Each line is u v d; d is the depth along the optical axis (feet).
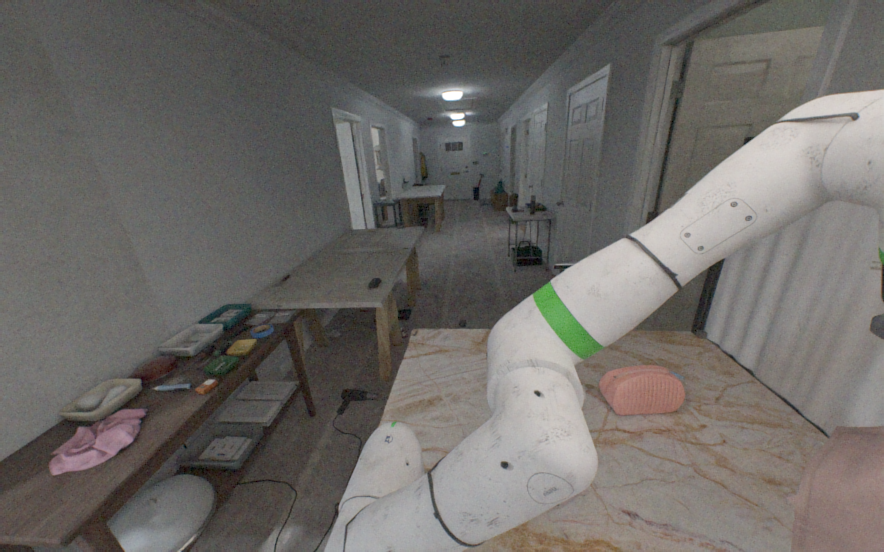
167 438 3.260
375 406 6.799
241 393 5.956
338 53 8.862
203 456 4.876
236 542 4.502
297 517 4.767
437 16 6.905
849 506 1.324
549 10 6.981
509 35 8.351
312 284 7.201
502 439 1.066
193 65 5.546
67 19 3.793
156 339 4.765
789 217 1.122
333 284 7.070
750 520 2.266
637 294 1.288
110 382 4.002
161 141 4.926
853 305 2.650
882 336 1.170
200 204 5.615
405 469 1.969
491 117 28.813
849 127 0.942
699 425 3.037
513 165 25.570
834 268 2.798
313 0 5.869
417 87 13.988
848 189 0.964
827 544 1.412
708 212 1.194
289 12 6.272
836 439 1.455
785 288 3.247
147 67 4.738
